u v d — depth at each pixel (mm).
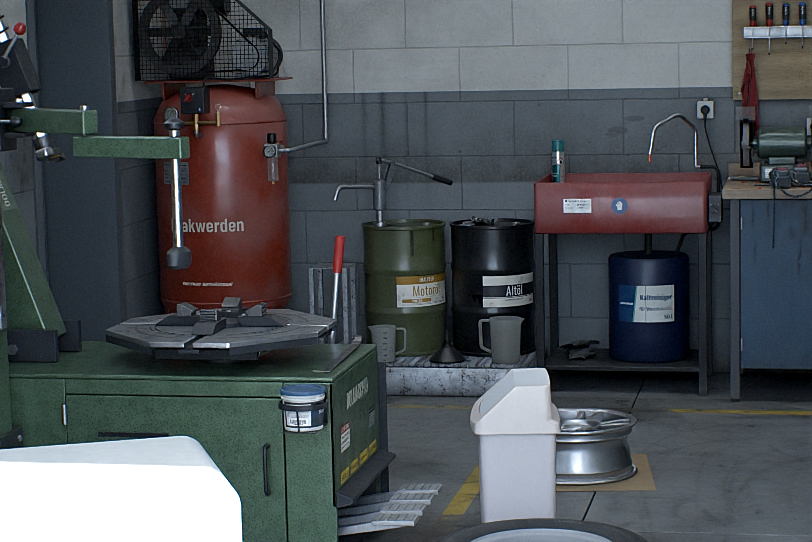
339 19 8908
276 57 8690
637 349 8379
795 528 6058
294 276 9110
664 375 8732
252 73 8559
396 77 8889
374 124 8938
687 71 8621
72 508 3047
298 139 9020
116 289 8441
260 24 8986
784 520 6158
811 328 7984
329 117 8977
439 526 6186
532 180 8824
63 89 8372
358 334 9084
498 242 8451
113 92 8357
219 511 3108
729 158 8633
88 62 8333
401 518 5648
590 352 8552
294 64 8978
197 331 5707
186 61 8618
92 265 8449
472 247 8478
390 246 8522
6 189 6013
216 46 8488
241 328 5809
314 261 9081
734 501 6417
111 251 8423
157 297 8961
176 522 3092
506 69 8782
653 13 8618
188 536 3100
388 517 5656
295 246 9090
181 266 5115
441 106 8864
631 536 5249
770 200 7951
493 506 5769
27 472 3194
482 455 5755
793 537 5954
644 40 8641
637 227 8199
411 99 8888
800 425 7590
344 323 8425
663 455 7123
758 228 7975
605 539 5285
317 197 9038
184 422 5635
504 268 8463
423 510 5746
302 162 9031
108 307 8460
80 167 8402
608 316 8834
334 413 5550
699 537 5980
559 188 8245
